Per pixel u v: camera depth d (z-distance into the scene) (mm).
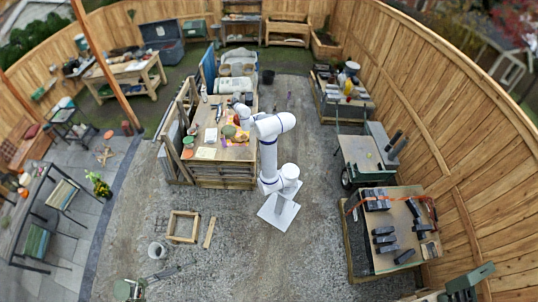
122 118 3485
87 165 2742
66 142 3067
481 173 1189
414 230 1513
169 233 2063
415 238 1565
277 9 4975
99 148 2988
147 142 3096
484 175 1151
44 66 2876
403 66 2388
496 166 1022
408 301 1406
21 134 2446
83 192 2414
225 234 2221
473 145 1302
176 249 2063
